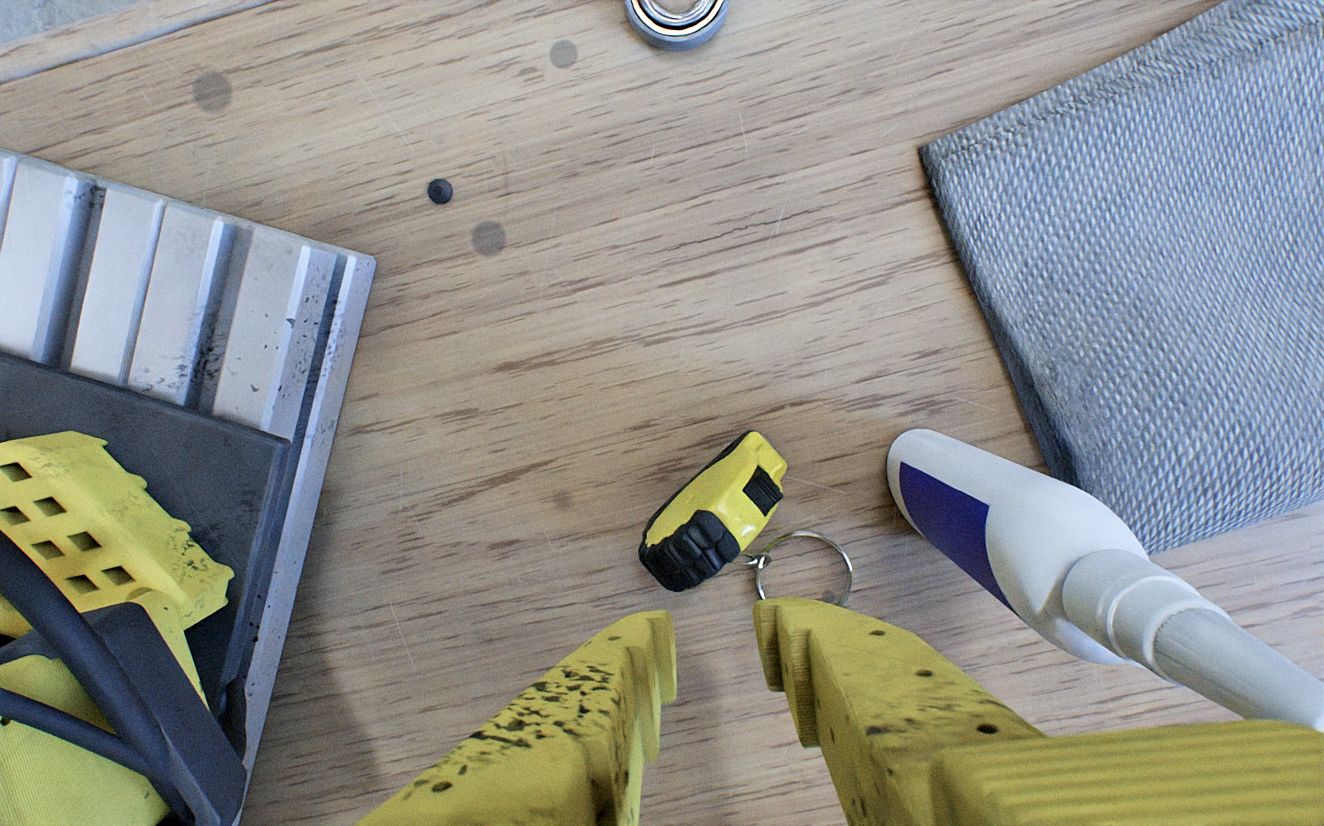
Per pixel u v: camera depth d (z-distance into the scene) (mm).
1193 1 187
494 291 205
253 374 170
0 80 211
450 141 203
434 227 205
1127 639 105
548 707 64
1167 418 175
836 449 203
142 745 112
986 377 198
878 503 203
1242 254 182
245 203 208
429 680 217
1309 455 173
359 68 202
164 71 206
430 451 211
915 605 205
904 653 66
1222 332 176
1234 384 172
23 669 108
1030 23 190
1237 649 90
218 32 204
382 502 213
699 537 163
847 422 202
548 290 204
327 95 204
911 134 194
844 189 197
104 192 176
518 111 201
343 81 203
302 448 196
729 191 199
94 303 171
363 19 201
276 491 169
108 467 162
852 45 193
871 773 52
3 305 173
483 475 210
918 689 58
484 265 205
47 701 109
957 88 192
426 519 212
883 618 206
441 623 215
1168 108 183
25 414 168
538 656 214
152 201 168
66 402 167
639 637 79
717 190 199
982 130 190
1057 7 189
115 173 210
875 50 193
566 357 206
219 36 204
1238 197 183
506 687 215
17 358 171
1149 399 176
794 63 195
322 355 193
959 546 152
